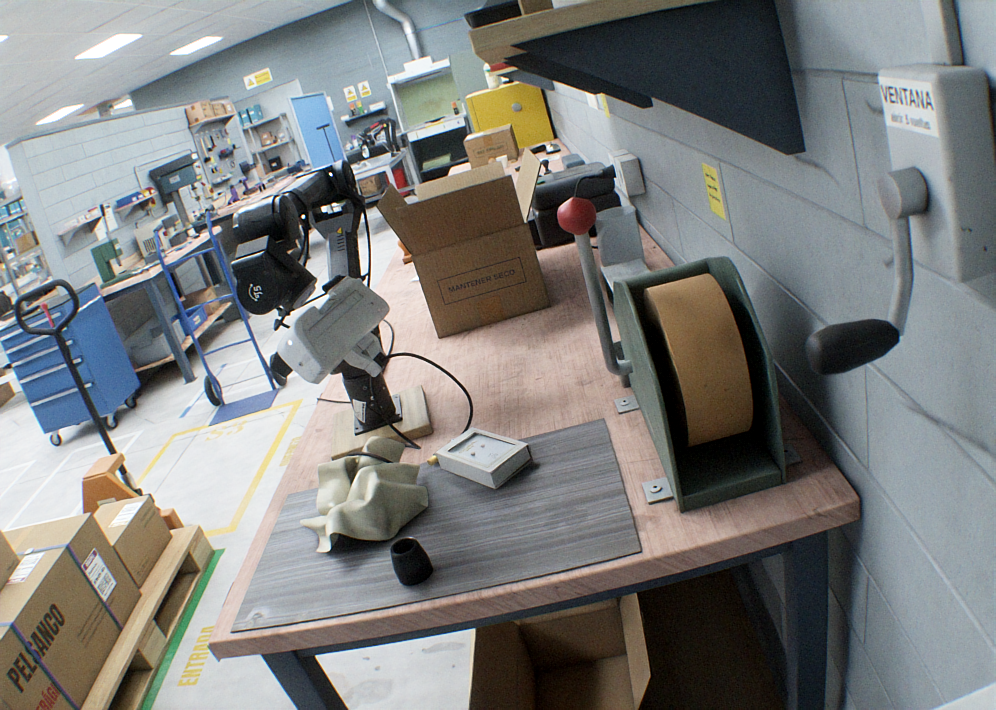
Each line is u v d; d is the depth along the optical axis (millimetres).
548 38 561
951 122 308
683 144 1115
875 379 593
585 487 848
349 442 1102
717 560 708
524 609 775
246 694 1873
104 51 6147
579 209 744
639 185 1594
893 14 373
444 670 1802
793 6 521
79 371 4170
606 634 1436
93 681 1816
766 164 736
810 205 646
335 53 9582
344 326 915
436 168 9712
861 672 774
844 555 785
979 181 320
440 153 10216
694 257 1289
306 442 1189
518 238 1397
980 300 383
